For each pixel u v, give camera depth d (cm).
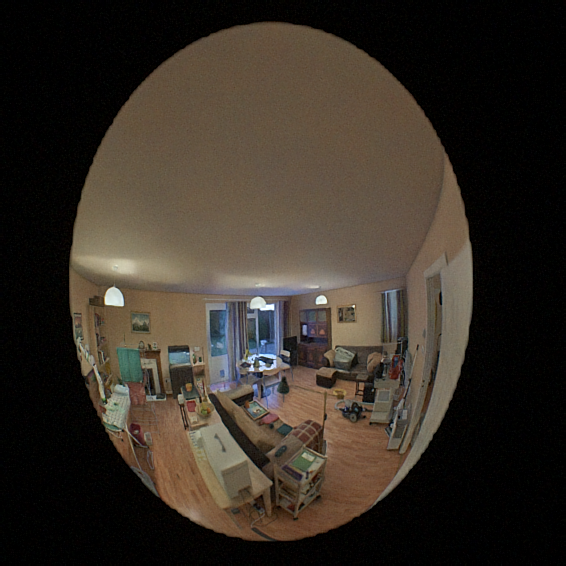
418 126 10.9
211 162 38.6
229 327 425.5
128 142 16.4
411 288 203.6
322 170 44.6
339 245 113.3
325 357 409.4
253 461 91.8
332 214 71.6
